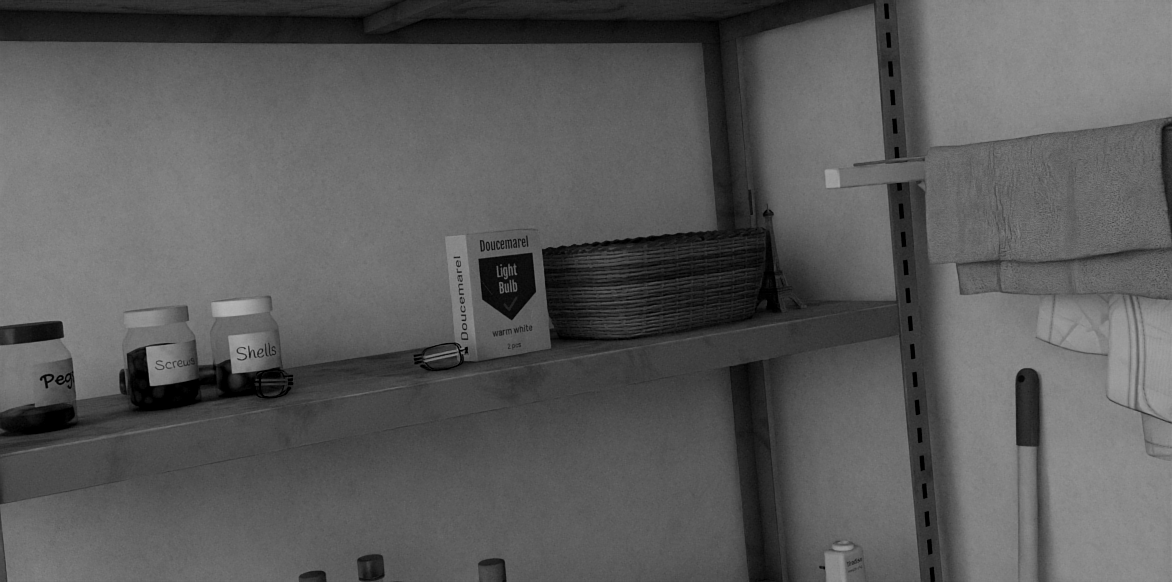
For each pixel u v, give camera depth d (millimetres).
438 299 1765
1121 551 1607
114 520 1526
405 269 1737
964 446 1787
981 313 1739
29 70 1481
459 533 1779
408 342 1739
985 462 1761
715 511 2034
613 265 1554
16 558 1468
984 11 1688
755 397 2042
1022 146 1333
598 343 1568
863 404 1935
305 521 1655
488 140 1812
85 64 1514
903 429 1875
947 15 1737
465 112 1792
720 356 1558
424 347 1752
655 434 1970
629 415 1943
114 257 1528
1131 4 1523
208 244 1590
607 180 1925
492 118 1816
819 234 1975
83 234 1510
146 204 1549
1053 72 1614
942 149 1419
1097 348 1434
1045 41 1619
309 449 1659
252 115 1623
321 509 1667
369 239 1709
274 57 1640
